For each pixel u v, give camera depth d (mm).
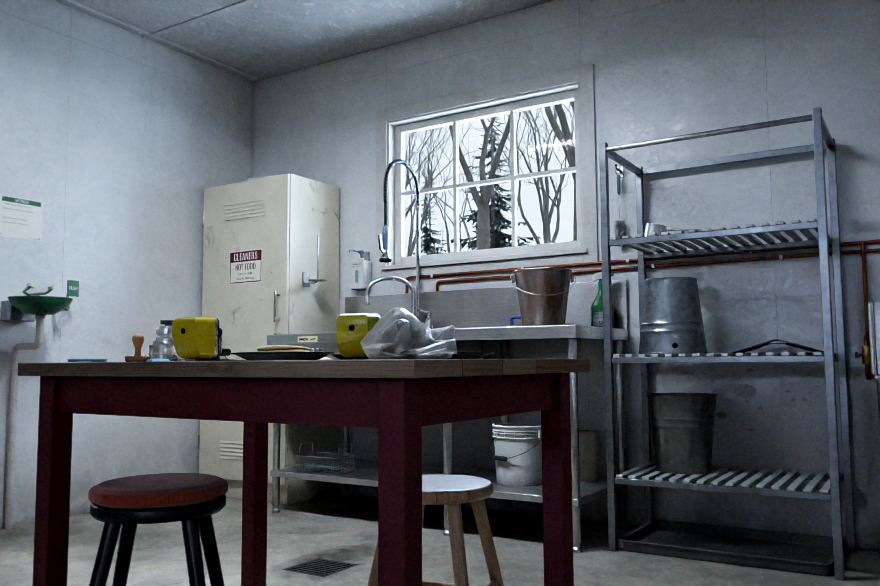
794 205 3303
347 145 4639
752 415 3334
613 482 3095
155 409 1669
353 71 4654
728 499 3362
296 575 2760
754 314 3358
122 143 4232
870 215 3148
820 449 3187
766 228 2860
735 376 3382
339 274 4604
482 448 4017
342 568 2853
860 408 3120
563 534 1838
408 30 4324
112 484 1735
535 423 3608
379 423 1331
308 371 1382
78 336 3956
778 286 3314
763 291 3345
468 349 3694
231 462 4342
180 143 4566
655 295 3200
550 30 3974
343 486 4393
